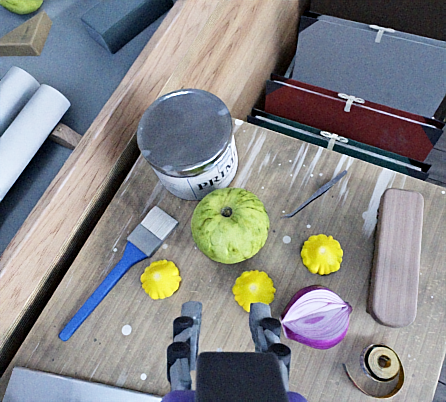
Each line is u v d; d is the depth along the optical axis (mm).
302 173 528
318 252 451
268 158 545
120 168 604
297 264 479
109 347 472
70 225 542
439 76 931
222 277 487
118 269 501
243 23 843
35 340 490
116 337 476
